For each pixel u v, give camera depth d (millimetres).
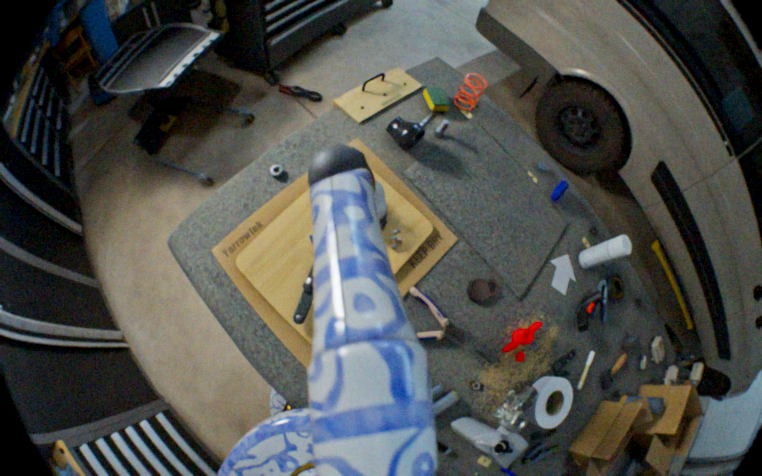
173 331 1157
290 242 649
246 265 609
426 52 2170
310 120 1698
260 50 1361
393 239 686
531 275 781
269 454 427
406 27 2256
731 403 1346
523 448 576
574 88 1535
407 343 157
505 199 837
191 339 1175
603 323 806
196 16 1842
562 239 858
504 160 886
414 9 2425
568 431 661
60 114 955
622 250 666
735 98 1454
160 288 1200
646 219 2319
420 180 788
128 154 1335
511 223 816
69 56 908
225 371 1176
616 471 636
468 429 540
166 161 1329
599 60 1232
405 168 795
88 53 1037
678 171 1197
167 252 1265
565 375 662
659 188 1399
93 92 1181
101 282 1079
